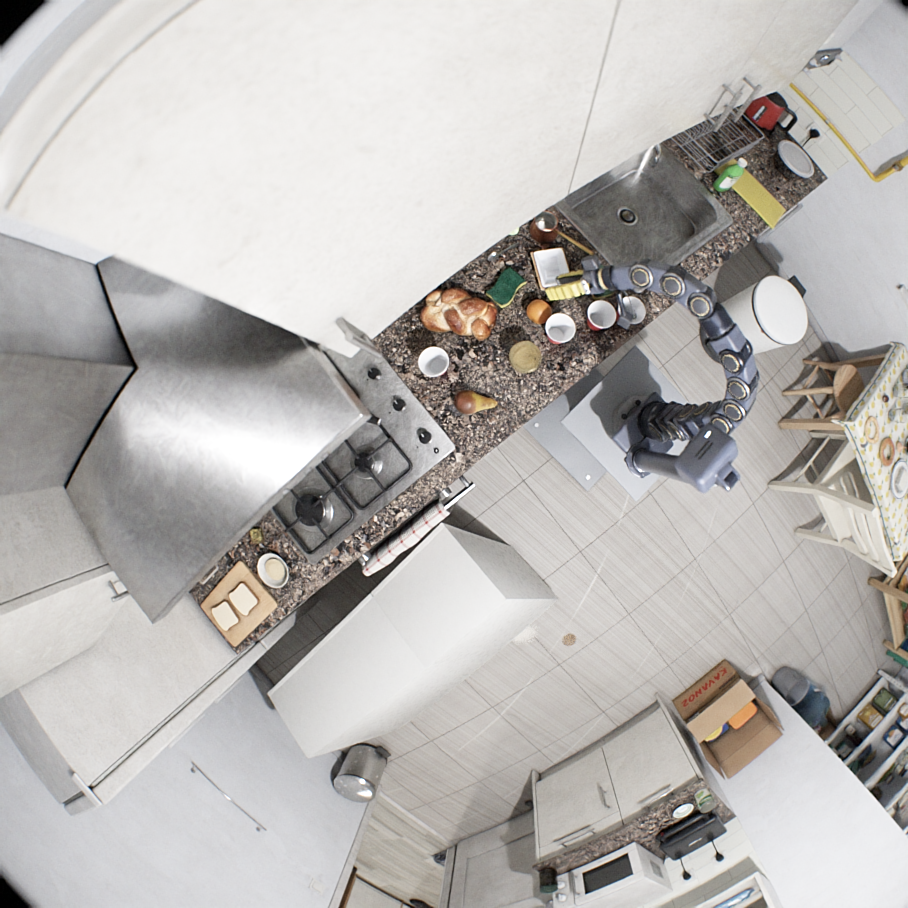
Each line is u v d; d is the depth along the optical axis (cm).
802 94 89.5
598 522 226.5
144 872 69.3
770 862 96.4
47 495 57.8
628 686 231.4
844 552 218.2
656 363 219.6
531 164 54.7
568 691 233.4
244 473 60.4
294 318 52.2
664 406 110.9
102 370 40.6
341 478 138.7
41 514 54.0
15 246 26.5
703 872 119.1
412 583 160.4
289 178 29.5
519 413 135.0
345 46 19.1
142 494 55.3
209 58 13.2
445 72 27.5
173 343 50.5
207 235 28.3
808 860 79.7
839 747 208.9
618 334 131.7
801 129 110.2
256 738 196.9
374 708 152.4
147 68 10.4
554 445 224.0
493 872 195.7
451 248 66.4
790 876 78.8
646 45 34.0
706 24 30.5
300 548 141.0
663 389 135.7
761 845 110.9
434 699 213.1
